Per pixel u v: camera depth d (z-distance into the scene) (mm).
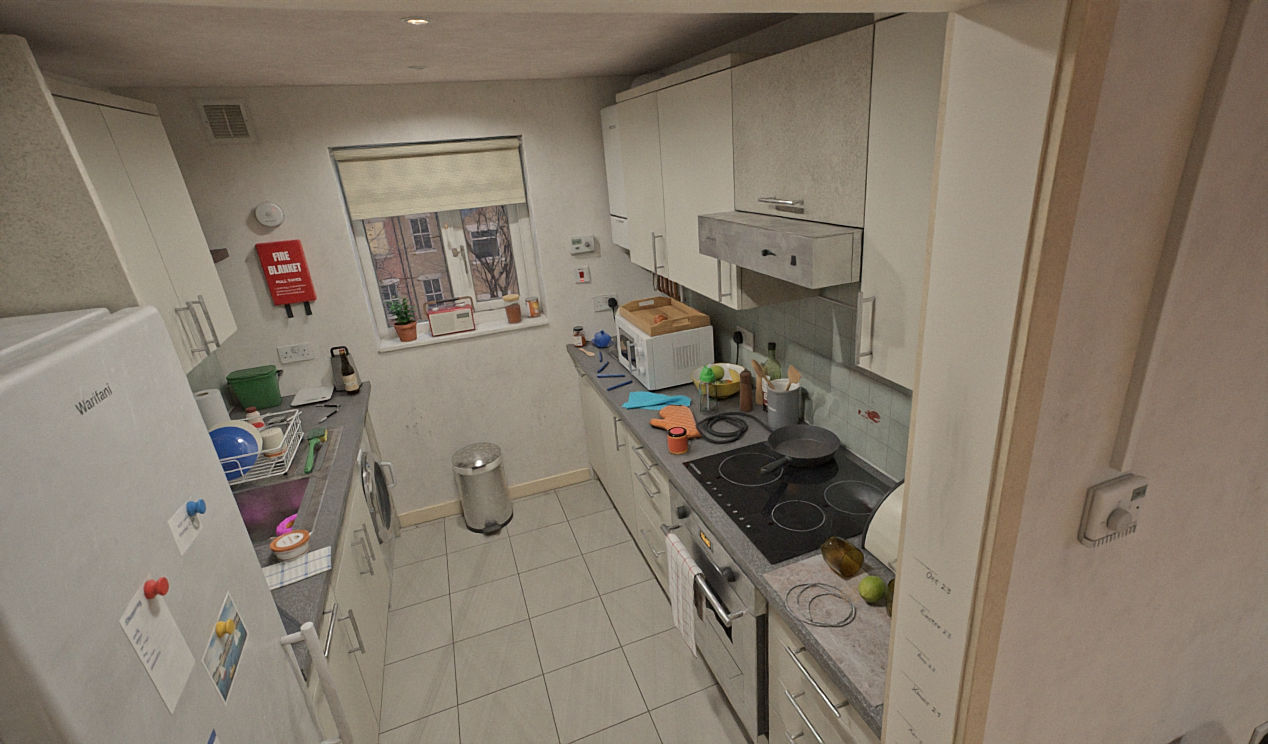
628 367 2888
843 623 1312
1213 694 1120
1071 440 715
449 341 3158
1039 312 600
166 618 826
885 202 1214
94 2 1286
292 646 1375
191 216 1987
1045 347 621
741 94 1653
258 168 2622
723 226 1631
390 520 2965
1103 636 902
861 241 1303
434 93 2778
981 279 640
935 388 733
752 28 2024
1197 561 934
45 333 815
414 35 1735
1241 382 813
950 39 625
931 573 804
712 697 2196
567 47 2113
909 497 817
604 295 3390
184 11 1368
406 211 2949
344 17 1483
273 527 2140
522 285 3393
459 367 3221
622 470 2848
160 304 1647
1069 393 685
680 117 2054
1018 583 772
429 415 3242
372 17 1499
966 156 628
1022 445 659
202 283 1955
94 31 1522
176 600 858
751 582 1533
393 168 2869
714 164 1885
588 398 3291
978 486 699
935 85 1046
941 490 757
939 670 828
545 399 3464
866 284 1318
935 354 723
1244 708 1195
